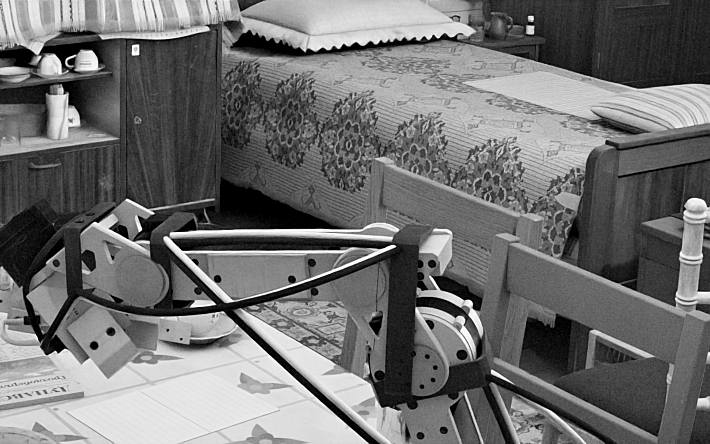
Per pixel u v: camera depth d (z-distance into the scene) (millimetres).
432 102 4138
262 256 1136
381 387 1148
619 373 2520
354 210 4205
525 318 2195
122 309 1106
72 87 4507
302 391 1792
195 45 4357
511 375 2052
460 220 2286
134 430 1662
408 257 1105
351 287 1120
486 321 2087
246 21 4876
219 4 4344
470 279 3827
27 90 4529
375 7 4821
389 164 2432
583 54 5340
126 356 1188
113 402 1732
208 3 4347
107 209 1219
